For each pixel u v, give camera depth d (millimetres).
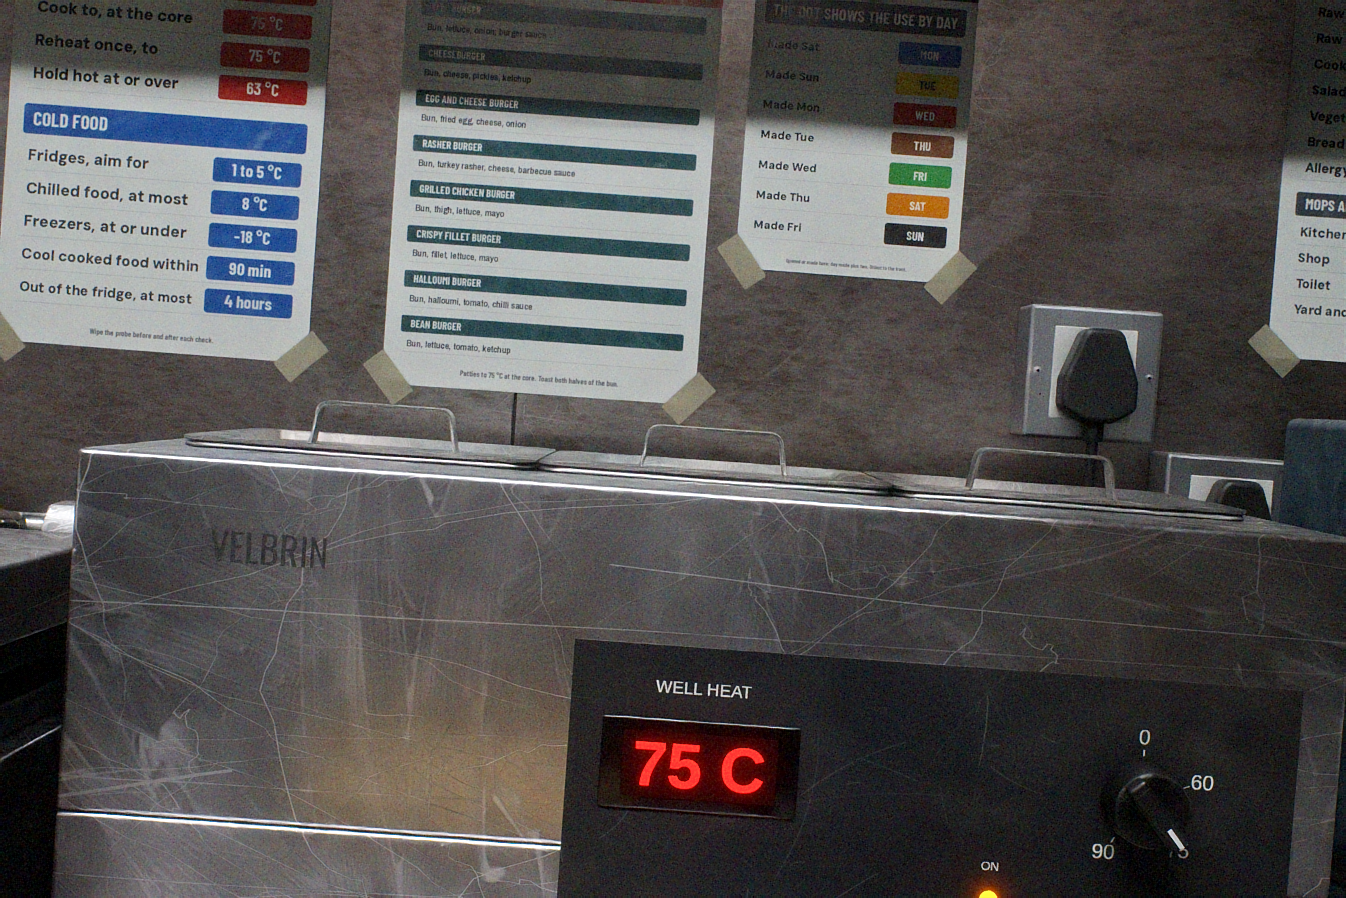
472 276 1132
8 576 754
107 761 767
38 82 1128
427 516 763
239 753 766
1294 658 764
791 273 1133
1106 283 1133
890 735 765
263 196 1130
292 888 768
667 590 764
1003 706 765
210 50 1127
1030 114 1129
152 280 1132
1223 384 1135
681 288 1132
